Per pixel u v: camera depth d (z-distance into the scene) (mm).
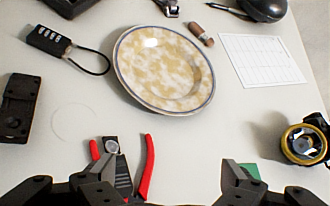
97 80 420
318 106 620
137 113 419
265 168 466
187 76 494
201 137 445
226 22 641
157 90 451
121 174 347
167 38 509
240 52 602
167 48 510
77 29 454
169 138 419
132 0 546
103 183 112
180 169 400
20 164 320
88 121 380
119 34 486
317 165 522
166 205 365
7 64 375
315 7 862
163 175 385
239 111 510
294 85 624
